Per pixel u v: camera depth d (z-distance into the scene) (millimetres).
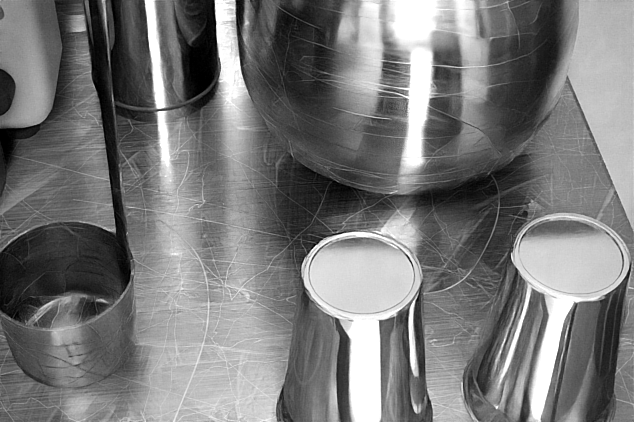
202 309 653
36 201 710
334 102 640
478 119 643
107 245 625
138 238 689
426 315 651
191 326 644
